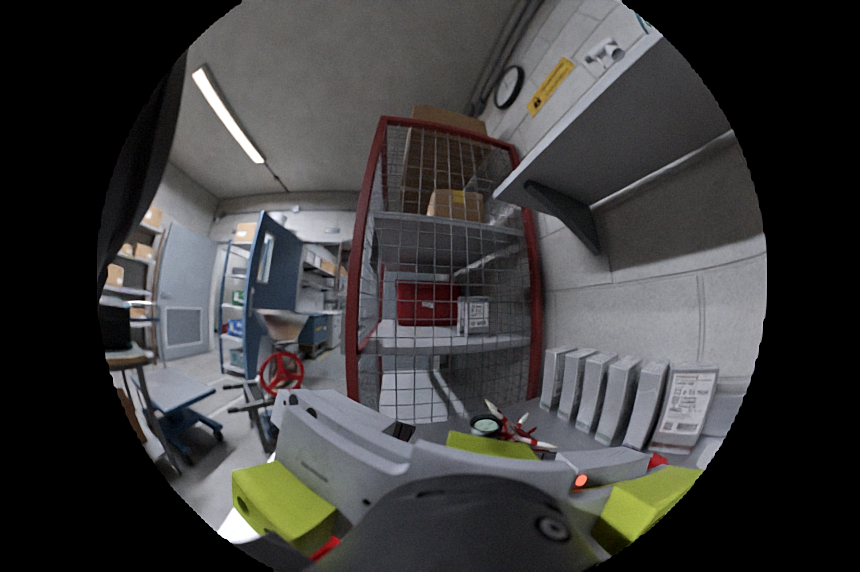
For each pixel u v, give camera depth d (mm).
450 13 398
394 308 2329
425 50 695
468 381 1081
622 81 64
